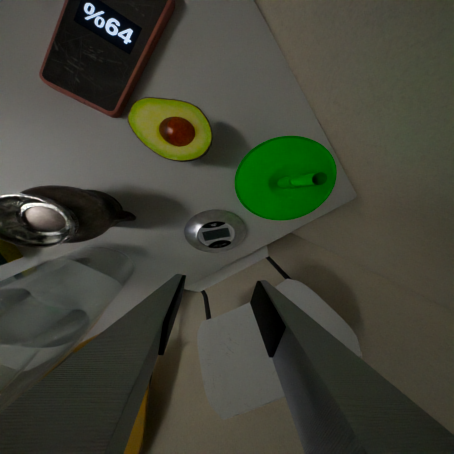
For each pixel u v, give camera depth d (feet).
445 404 0.812
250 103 0.609
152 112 0.504
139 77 0.535
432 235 0.768
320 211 0.825
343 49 0.505
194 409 1.336
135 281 0.833
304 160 0.676
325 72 0.592
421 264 0.980
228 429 1.128
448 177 0.548
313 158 0.679
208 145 0.519
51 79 0.491
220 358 1.304
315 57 0.580
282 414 1.062
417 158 0.576
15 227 0.440
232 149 0.660
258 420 1.093
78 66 0.488
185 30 0.512
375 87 0.516
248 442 1.029
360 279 1.605
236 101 0.601
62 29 0.456
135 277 0.824
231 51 0.546
